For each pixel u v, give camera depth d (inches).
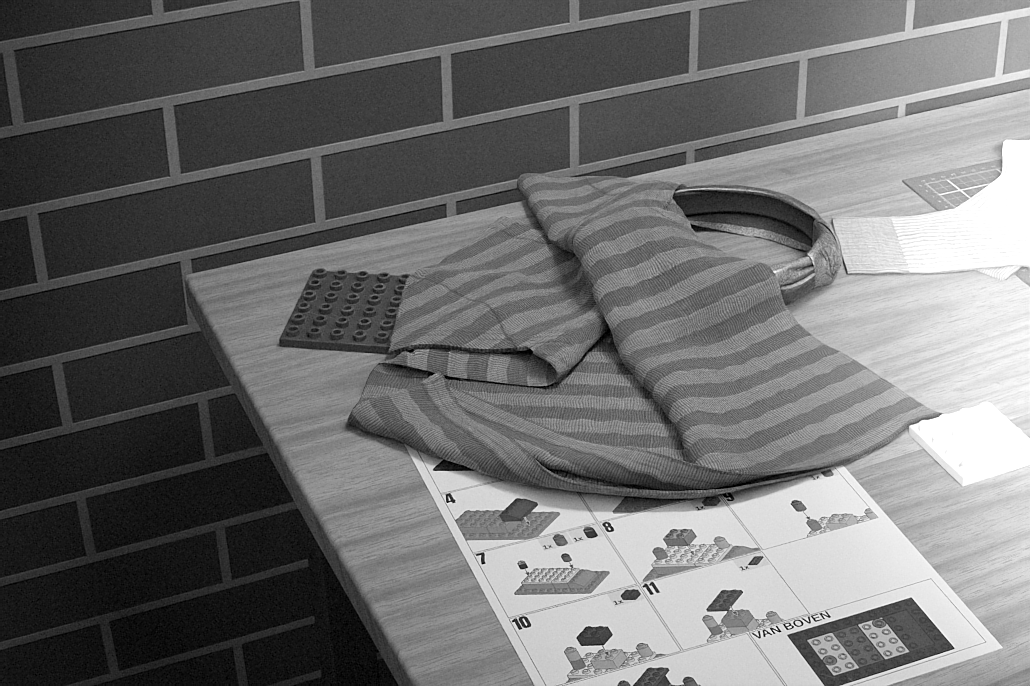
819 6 61.50
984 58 66.29
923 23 64.12
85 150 50.48
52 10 48.31
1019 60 67.22
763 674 38.15
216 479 57.25
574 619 39.52
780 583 40.89
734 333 49.80
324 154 54.44
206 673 60.24
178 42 50.59
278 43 52.18
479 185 57.69
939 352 49.91
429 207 57.09
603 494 43.64
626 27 57.99
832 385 48.04
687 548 41.91
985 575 41.37
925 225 55.81
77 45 49.09
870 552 41.99
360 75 53.95
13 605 55.29
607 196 56.34
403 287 51.28
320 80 53.35
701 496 43.26
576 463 43.91
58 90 49.34
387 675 64.35
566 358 47.65
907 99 65.23
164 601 58.16
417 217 57.02
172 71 50.86
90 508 55.31
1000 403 47.75
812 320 51.20
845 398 47.51
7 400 52.36
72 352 52.83
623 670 38.11
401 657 38.22
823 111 63.51
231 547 58.63
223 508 57.84
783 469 44.33
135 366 54.11
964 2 64.68
